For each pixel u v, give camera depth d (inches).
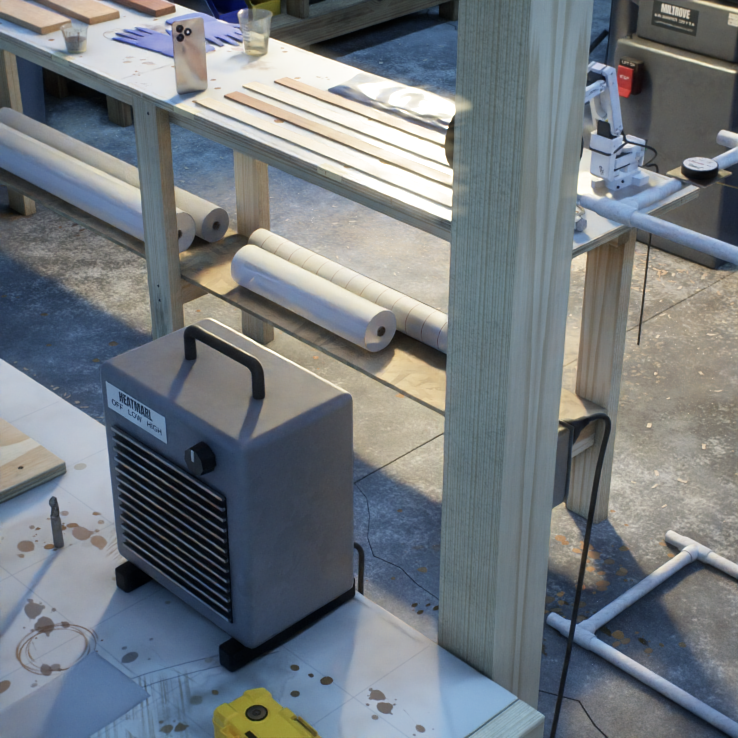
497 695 67.42
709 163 102.85
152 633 71.04
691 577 124.77
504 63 54.50
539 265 58.87
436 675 68.52
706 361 154.84
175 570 69.86
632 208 98.35
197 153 202.21
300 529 67.03
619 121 109.95
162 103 130.98
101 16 148.56
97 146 204.18
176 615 72.13
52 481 81.73
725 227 170.66
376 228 182.25
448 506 66.26
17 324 161.82
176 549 69.28
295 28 224.59
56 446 84.65
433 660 69.37
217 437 63.46
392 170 117.92
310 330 136.41
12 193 185.43
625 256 117.86
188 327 67.80
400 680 68.23
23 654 69.87
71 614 72.25
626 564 126.20
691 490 135.33
